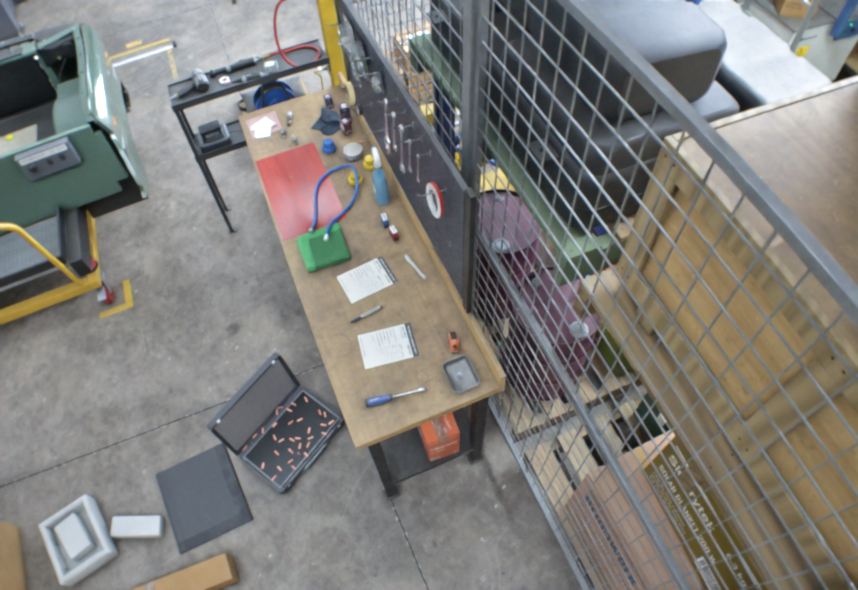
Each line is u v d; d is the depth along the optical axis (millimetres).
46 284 3550
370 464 2936
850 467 998
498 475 2896
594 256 1713
